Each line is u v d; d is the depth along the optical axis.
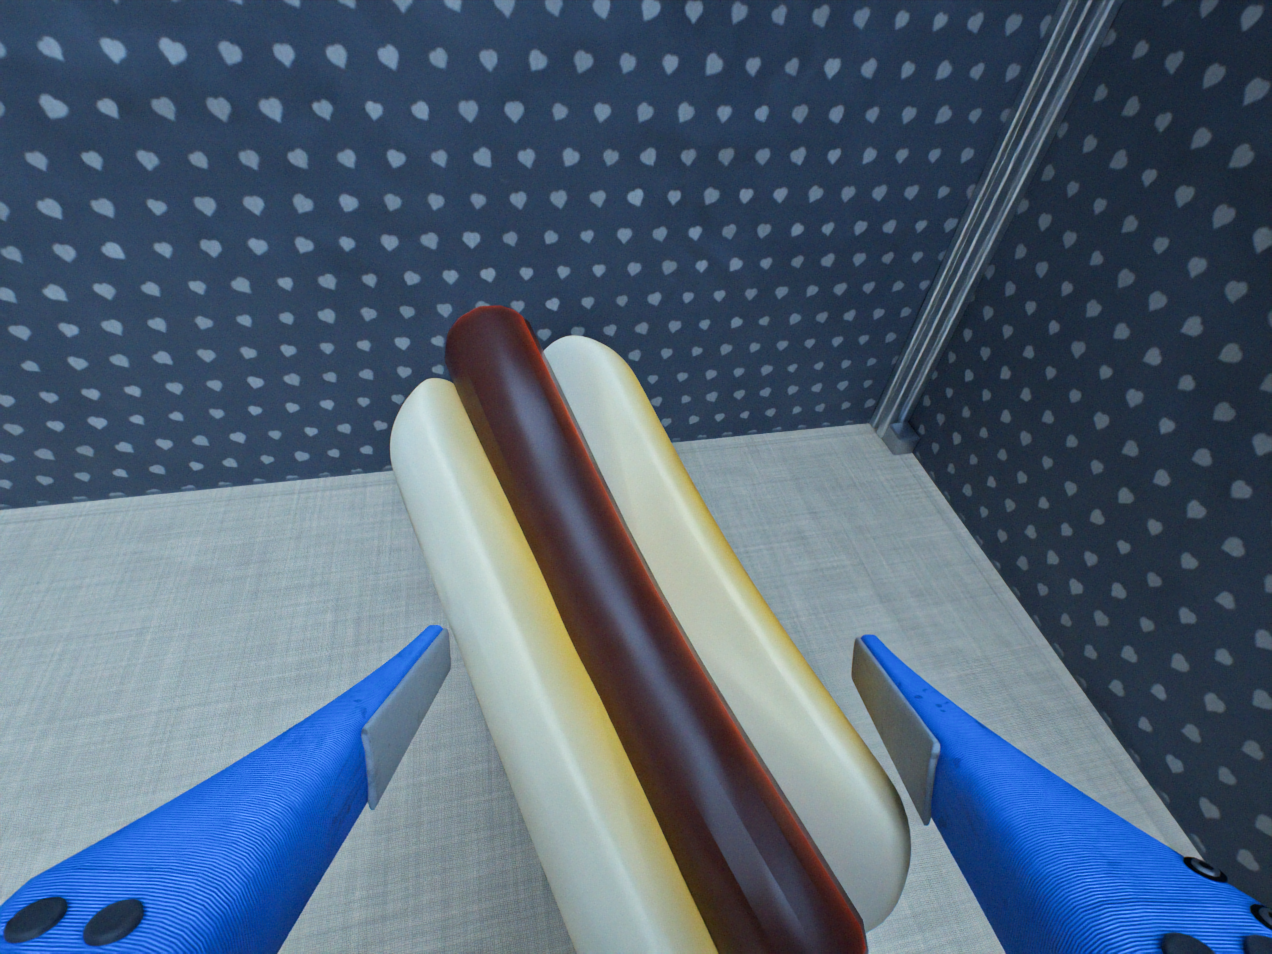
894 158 0.356
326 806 0.083
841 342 0.448
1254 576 0.274
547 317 0.382
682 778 0.107
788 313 0.419
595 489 0.136
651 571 0.135
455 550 0.125
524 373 0.141
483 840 0.291
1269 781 0.276
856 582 0.408
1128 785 0.330
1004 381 0.399
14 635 0.342
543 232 0.343
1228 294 0.272
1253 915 0.062
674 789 0.107
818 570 0.412
